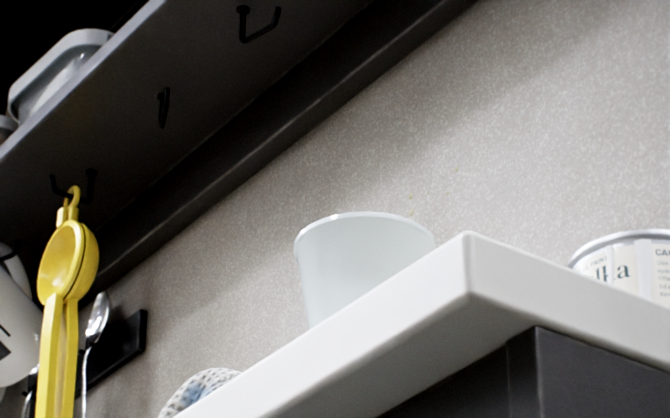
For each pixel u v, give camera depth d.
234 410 0.809
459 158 1.174
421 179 1.204
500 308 0.695
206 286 1.416
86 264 1.411
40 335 1.518
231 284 1.383
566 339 0.711
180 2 1.294
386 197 1.234
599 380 0.713
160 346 1.452
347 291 0.840
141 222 1.504
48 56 1.492
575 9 1.116
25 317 1.507
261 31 1.272
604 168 1.045
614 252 0.847
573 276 0.726
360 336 0.740
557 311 0.712
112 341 1.511
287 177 1.359
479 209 1.138
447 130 1.196
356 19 1.302
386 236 0.850
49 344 1.391
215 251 1.421
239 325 1.353
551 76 1.116
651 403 0.726
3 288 1.493
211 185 1.418
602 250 0.852
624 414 0.714
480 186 1.144
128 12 1.670
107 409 1.499
